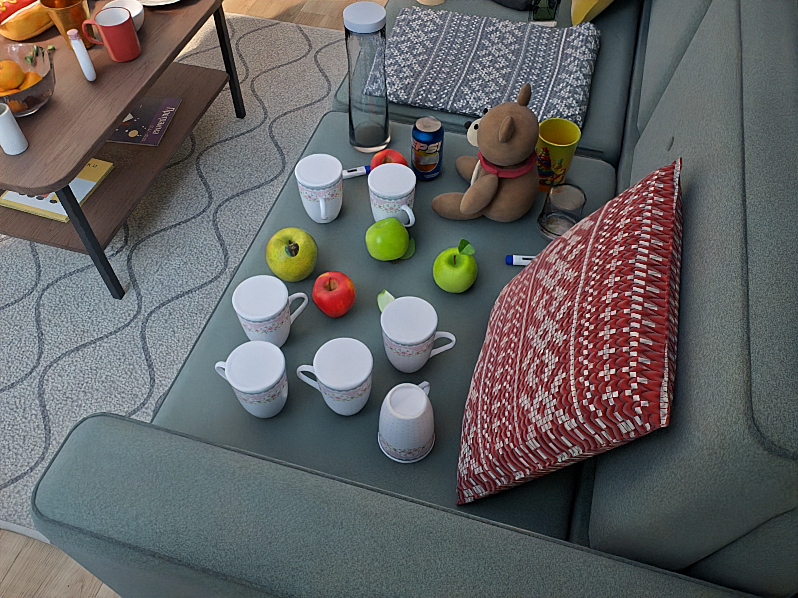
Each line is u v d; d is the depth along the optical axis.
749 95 0.847
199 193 1.977
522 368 0.859
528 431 0.806
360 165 1.394
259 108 2.216
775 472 0.576
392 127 1.467
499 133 1.105
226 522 0.767
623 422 0.694
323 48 2.416
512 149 1.137
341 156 1.411
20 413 1.545
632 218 0.841
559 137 1.315
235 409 1.055
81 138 1.451
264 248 1.257
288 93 2.264
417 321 1.018
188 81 2.031
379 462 1.001
